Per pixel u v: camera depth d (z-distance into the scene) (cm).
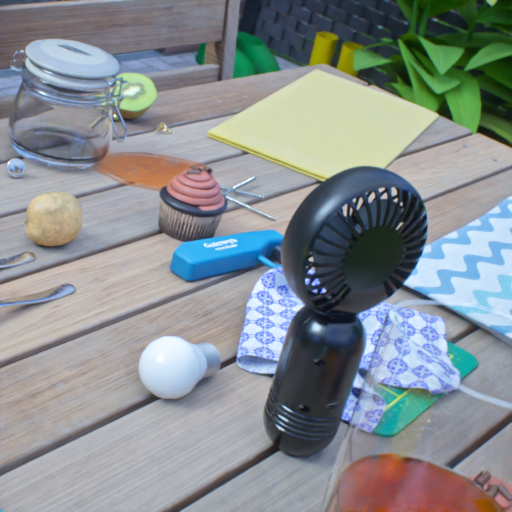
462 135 149.5
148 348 78.4
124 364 82.1
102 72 106.4
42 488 68.1
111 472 70.9
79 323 85.8
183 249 95.9
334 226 66.8
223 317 91.6
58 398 76.6
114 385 79.5
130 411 78.4
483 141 148.7
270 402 75.6
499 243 115.0
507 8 333.0
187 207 100.1
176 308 91.1
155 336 86.6
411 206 72.1
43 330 83.8
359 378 84.4
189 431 76.6
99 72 106.1
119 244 99.6
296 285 69.2
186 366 77.3
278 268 93.3
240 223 108.5
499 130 334.7
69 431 73.7
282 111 139.3
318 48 384.8
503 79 332.8
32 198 103.1
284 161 124.1
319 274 68.2
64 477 69.4
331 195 67.1
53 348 82.0
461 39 353.9
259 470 74.5
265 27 421.9
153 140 122.6
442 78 319.3
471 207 126.2
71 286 89.8
